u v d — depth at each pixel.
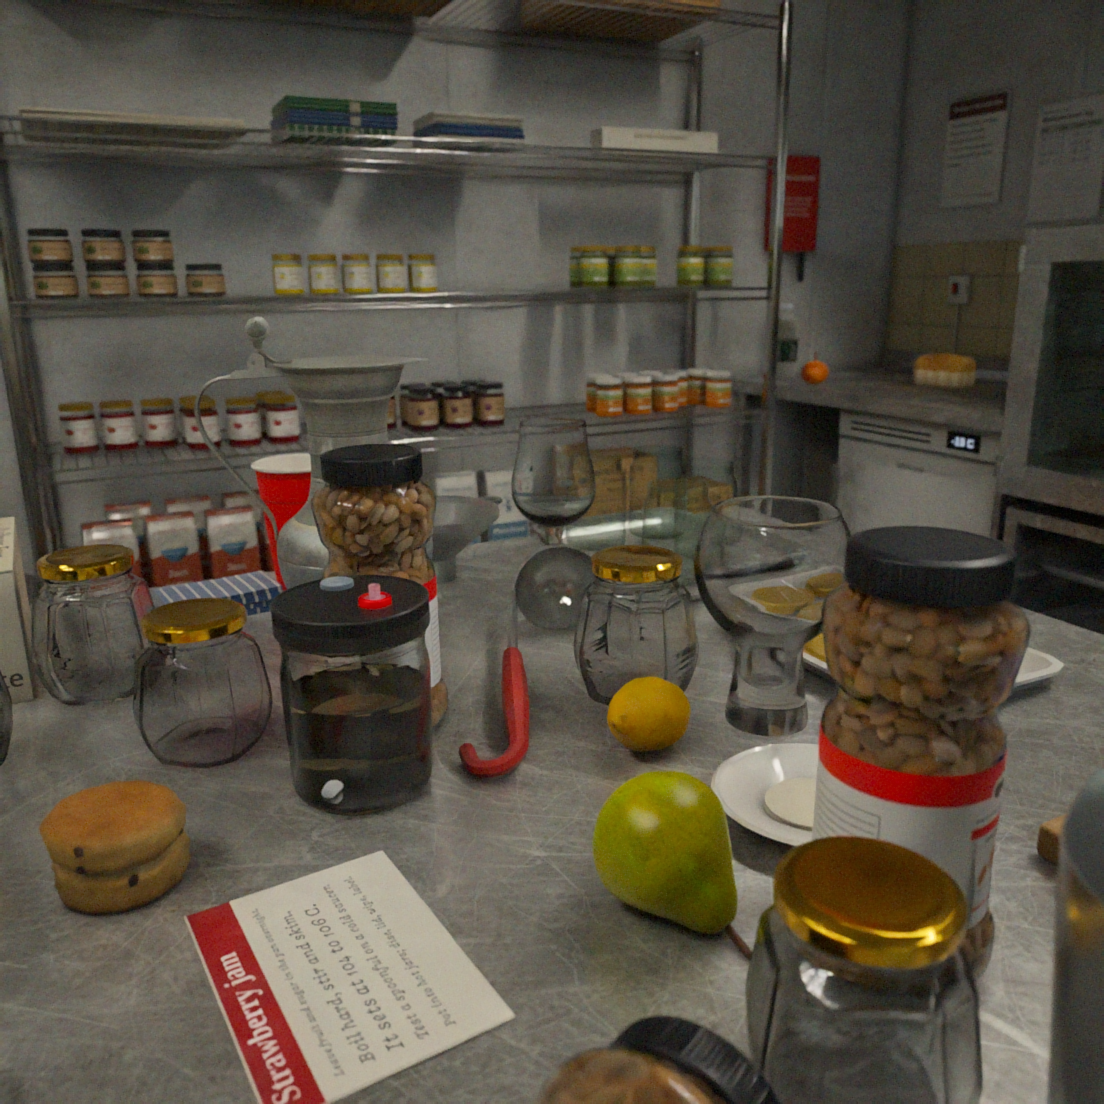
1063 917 0.278
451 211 2.524
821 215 3.044
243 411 2.063
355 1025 0.404
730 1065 0.294
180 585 0.930
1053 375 2.069
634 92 2.671
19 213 2.106
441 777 0.608
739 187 2.890
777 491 3.229
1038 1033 0.397
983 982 0.426
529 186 2.601
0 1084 0.378
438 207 2.506
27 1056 0.392
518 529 2.479
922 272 3.102
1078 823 0.307
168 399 2.078
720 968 0.436
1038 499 2.055
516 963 0.441
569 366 2.780
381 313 2.506
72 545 2.309
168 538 2.089
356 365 0.727
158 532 2.078
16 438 1.834
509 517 2.460
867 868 0.347
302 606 0.554
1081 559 2.237
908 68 3.052
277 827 0.555
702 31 2.719
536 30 2.511
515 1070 0.382
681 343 2.928
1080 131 2.564
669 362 2.925
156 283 1.937
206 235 2.280
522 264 2.645
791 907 0.328
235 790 0.596
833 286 3.132
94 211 2.168
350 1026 0.403
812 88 2.922
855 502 2.668
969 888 0.402
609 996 0.420
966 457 2.315
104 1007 0.418
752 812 0.537
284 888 0.496
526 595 0.872
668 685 0.631
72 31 2.071
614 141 2.333
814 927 0.319
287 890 0.494
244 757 0.637
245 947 0.452
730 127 2.829
